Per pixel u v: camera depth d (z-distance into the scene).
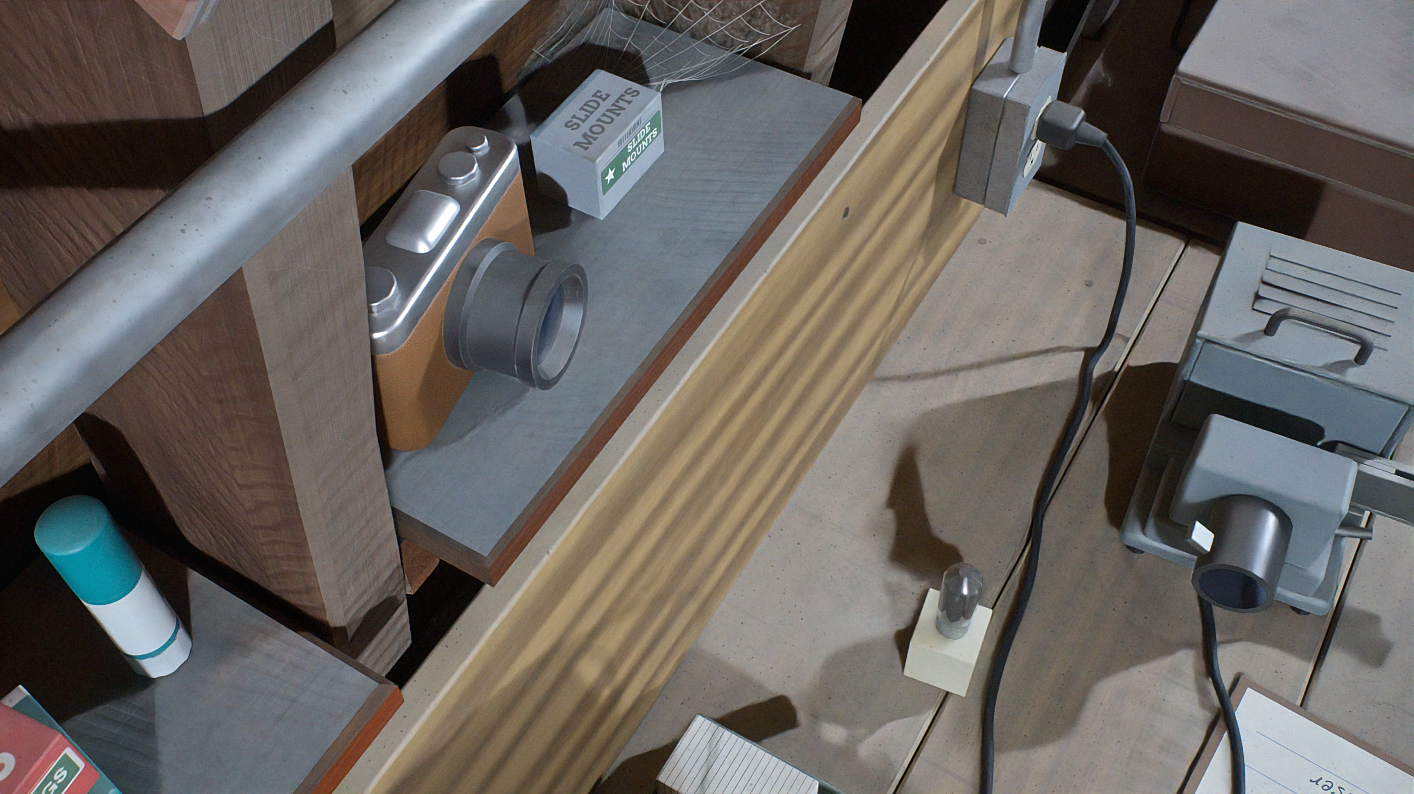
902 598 1.004
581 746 0.851
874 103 0.885
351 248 0.404
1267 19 1.233
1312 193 1.210
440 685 0.641
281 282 0.379
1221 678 0.951
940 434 1.093
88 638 0.559
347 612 0.565
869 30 1.265
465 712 0.669
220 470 0.499
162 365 0.452
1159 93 1.398
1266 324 0.943
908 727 0.943
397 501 0.596
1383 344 0.936
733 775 0.867
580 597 0.744
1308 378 0.935
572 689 0.793
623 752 0.935
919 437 1.092
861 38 1.277
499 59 0.742
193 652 0.554
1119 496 1.054
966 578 0.876
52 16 0.322
